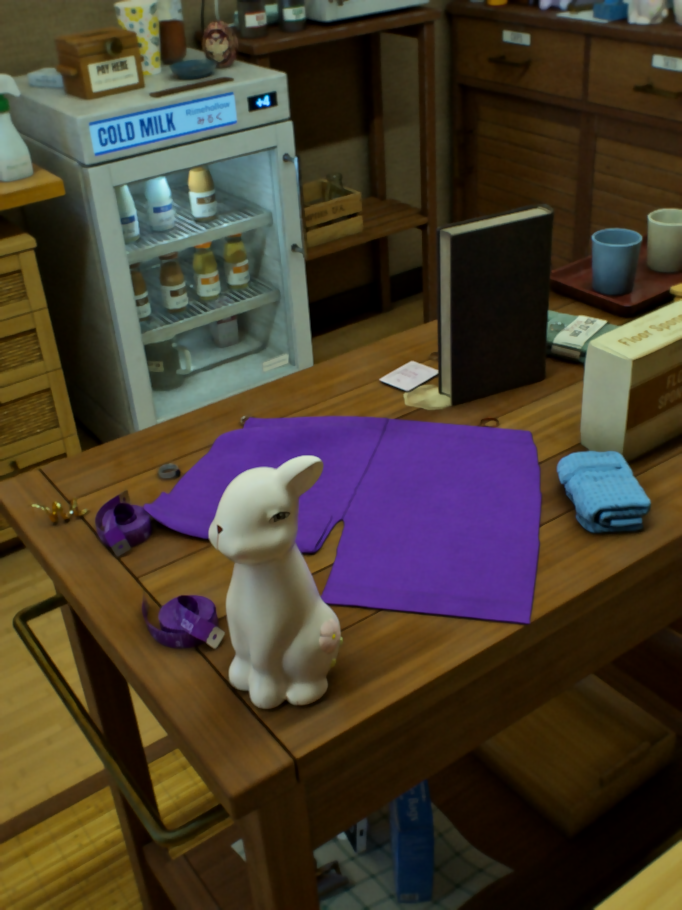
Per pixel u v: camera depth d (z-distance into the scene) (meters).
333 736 0.750
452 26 2.851
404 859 1.167
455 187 3.088
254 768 0.729
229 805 0.717
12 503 1.037
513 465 1.036
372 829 1.307
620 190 2.580
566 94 2.599
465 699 0.887
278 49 2.290
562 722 1.431
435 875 1.245
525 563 0.902
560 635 0.936
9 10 2.201
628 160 2.525
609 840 1.273
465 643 0.824
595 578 0.882
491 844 1.278
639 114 2.436
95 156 1.919
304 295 2.335
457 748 0.913
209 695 0.792
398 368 1.236
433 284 2.882
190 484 1.042
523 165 2.861
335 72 2.733
